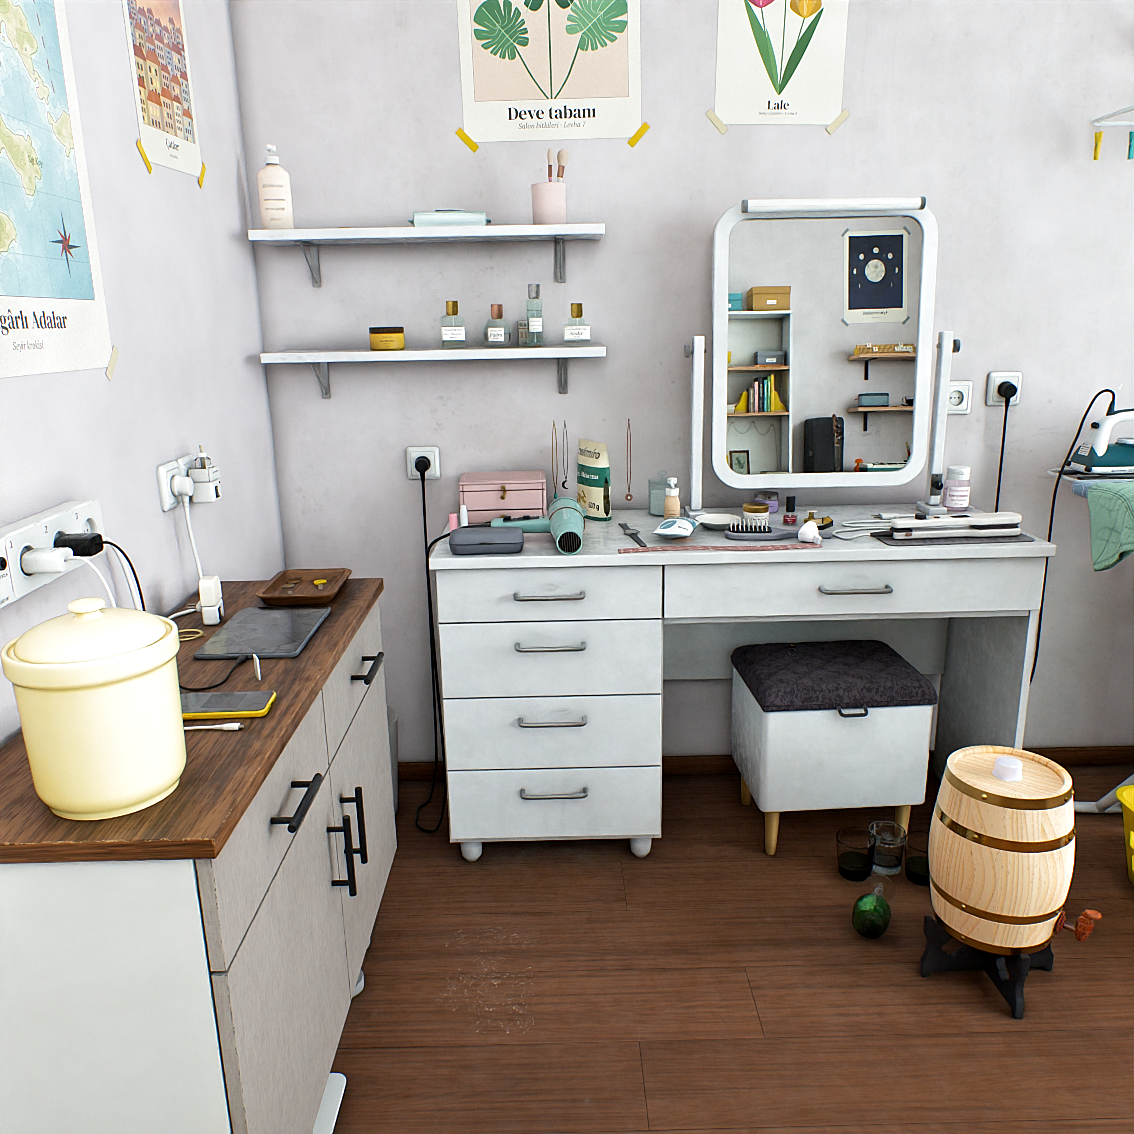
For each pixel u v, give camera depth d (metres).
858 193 2.293
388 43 2.194
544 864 2.260
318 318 2.353
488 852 2.315
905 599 2.068
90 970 1.037
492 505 2.303
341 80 2.213
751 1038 1.710
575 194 2.285
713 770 2.679
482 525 2.152
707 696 2.633
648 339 2.377
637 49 2.203
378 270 2.325
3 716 1.237
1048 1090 1.585
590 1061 1.665
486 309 2.353
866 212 2.181
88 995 1.045
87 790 1.003
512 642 2.082
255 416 2.292
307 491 2.466
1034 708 2.655
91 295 1.494
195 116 1.945
